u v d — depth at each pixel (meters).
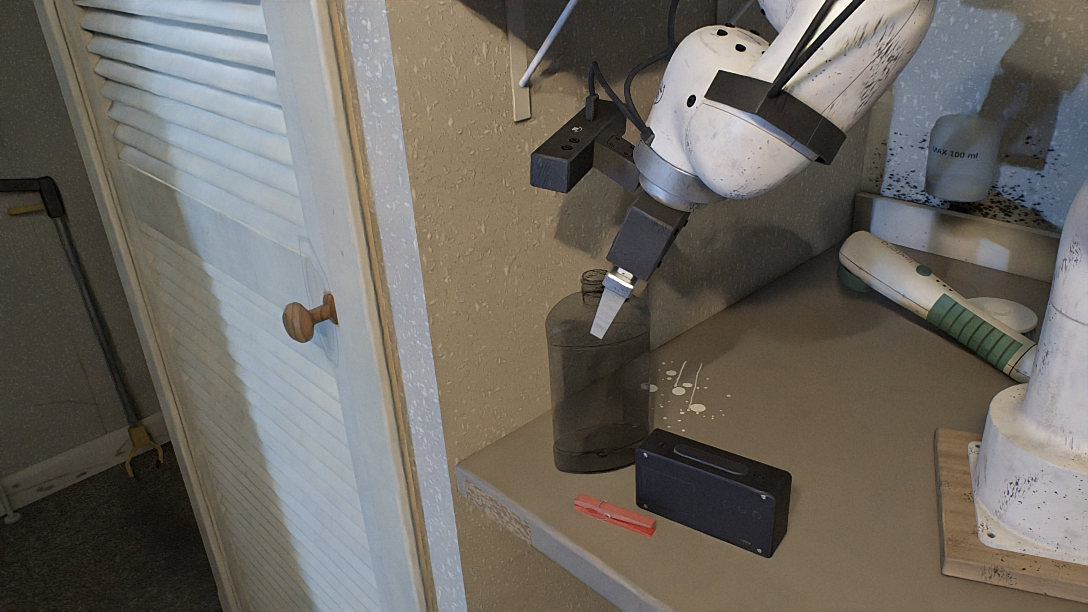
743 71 0.521
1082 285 0.554
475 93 0.677
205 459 1.466
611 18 0.756
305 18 0.639
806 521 0.683
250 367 1.108
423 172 0.665
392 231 0.706
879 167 1.159
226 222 0.975
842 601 0.607
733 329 0.977
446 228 0.698
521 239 0.761
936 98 1.070
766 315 1.002
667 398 0.857
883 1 0.453
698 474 0.655
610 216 0.837
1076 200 0.554
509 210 0.741
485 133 0.697
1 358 2.080
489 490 0.749
